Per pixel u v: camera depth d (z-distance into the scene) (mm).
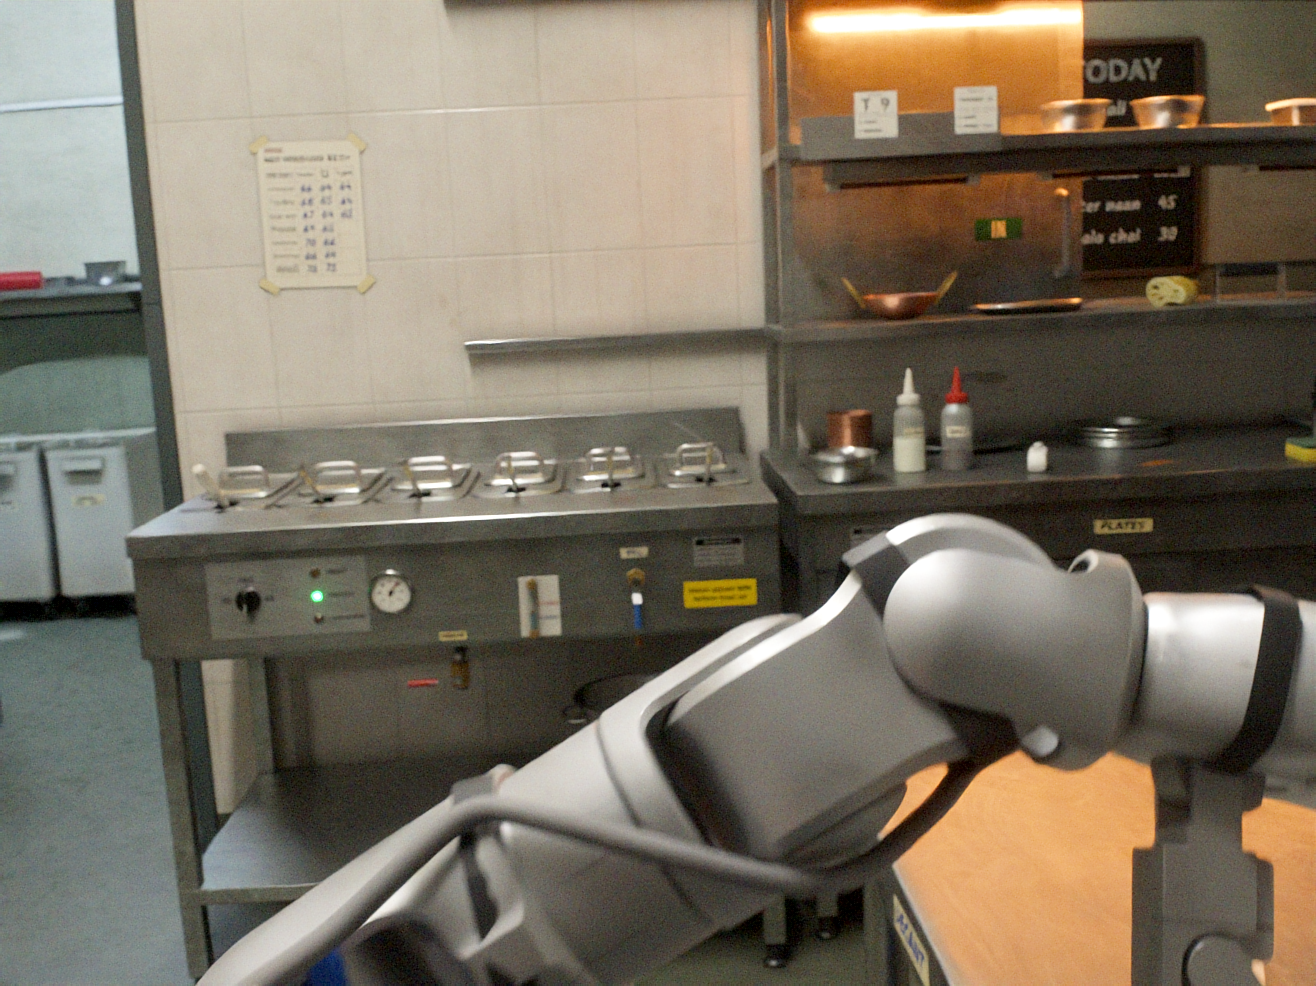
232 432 2828
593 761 316
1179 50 4191
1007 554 318
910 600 311
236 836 2589
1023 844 900
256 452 2836
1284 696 287
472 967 302
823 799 299
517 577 2281
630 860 304
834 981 2370
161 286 2813
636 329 2860
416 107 2770
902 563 318
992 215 2810
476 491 2467
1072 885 838
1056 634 303
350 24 2738
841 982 2366
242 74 2748
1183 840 310
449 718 2991
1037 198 2807
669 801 304
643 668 2987
